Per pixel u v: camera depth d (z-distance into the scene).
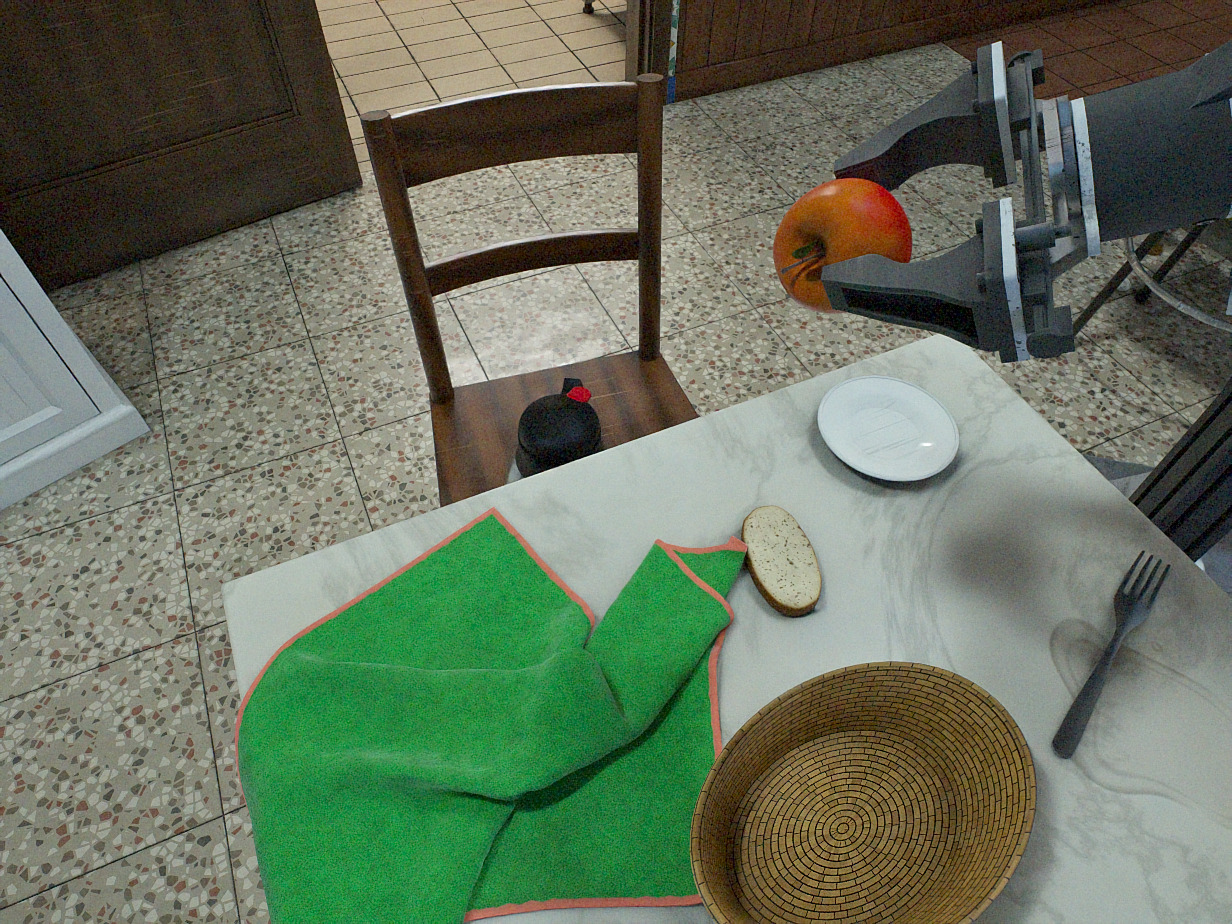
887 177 0.377
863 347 1.850
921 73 2.667
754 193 2.228
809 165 2.318
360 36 2.790
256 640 0.583
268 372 1.780
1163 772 0.532
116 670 1.346
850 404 0.719
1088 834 0.507
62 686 1.328
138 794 1.223
